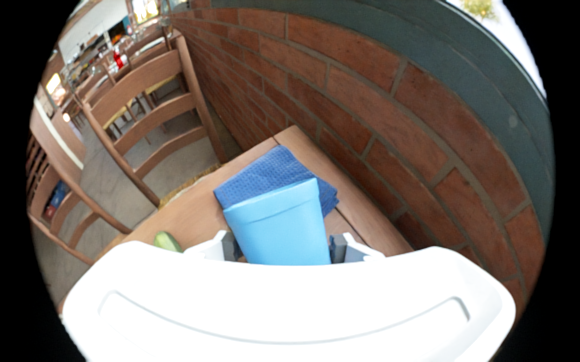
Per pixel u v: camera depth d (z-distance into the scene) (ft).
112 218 1.411
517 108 0.172
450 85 0.402
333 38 0.736
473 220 0.498
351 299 0.169
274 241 0.306
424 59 0.440
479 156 0.403
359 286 0.189
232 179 0.875
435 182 0.666
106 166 3.986
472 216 0.501
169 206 0.866
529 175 0.171
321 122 1.236
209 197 0.908
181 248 0.751
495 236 0.376
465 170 0.491
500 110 0.247
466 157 0.464
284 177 0.926
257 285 0.193
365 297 0.169
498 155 0.314
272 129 2.023
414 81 0.535
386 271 0.209
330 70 0.888
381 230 0.825
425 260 0.214
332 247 0.384
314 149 1.089
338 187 0.955
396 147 0.794
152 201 1.759
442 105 0.477
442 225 0.693
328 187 0.868
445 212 0.658
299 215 0.315
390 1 0.406
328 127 1.200
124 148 1.232
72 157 3.205
